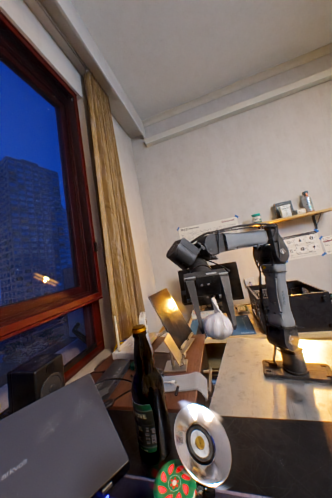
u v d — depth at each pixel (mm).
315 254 1533
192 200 1867
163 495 178
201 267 447
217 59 1535
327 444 305
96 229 1193
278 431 339
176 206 1911
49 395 410
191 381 568
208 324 322
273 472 281
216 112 1800
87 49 1147
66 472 288
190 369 633
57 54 1130
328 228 1521
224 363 666
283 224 1618
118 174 1394
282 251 574
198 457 208
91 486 274
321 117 1594
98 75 1376
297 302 1015
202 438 225
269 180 1676
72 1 1063
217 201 1795
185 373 617
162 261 1911
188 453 207
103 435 337
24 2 953
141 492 284
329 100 1586
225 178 1789
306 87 1626
